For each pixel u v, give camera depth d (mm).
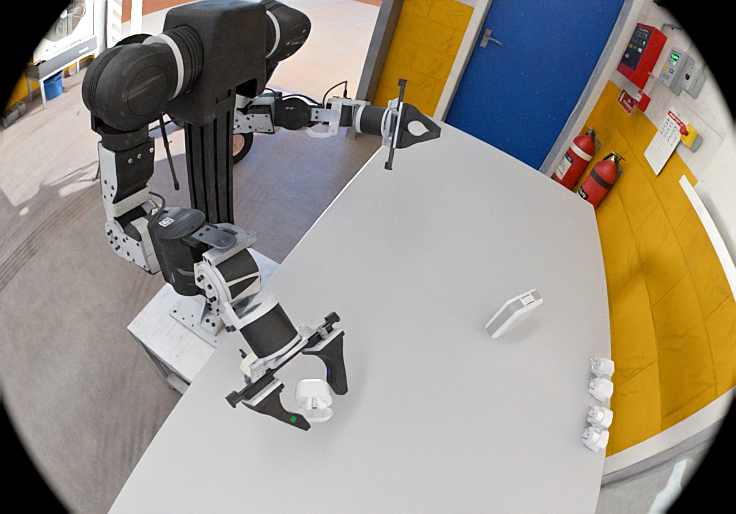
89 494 735
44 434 788
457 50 1981
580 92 1927
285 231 1792
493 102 2275
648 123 1175
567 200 1096
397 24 1993
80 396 973
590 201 1508
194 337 847
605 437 500
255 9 367
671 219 887
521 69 2019
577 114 1952
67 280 1256
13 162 1577
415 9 1875
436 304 673
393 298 659
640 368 804
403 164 953
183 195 1785
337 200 795
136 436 976
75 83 2453
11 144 1684
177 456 387
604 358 636
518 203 982
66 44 1952
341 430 481
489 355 624
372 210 800
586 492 457
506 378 598
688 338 633
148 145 366
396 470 456
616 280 1162
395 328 618
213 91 398
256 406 338
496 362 617
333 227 739
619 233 1256
